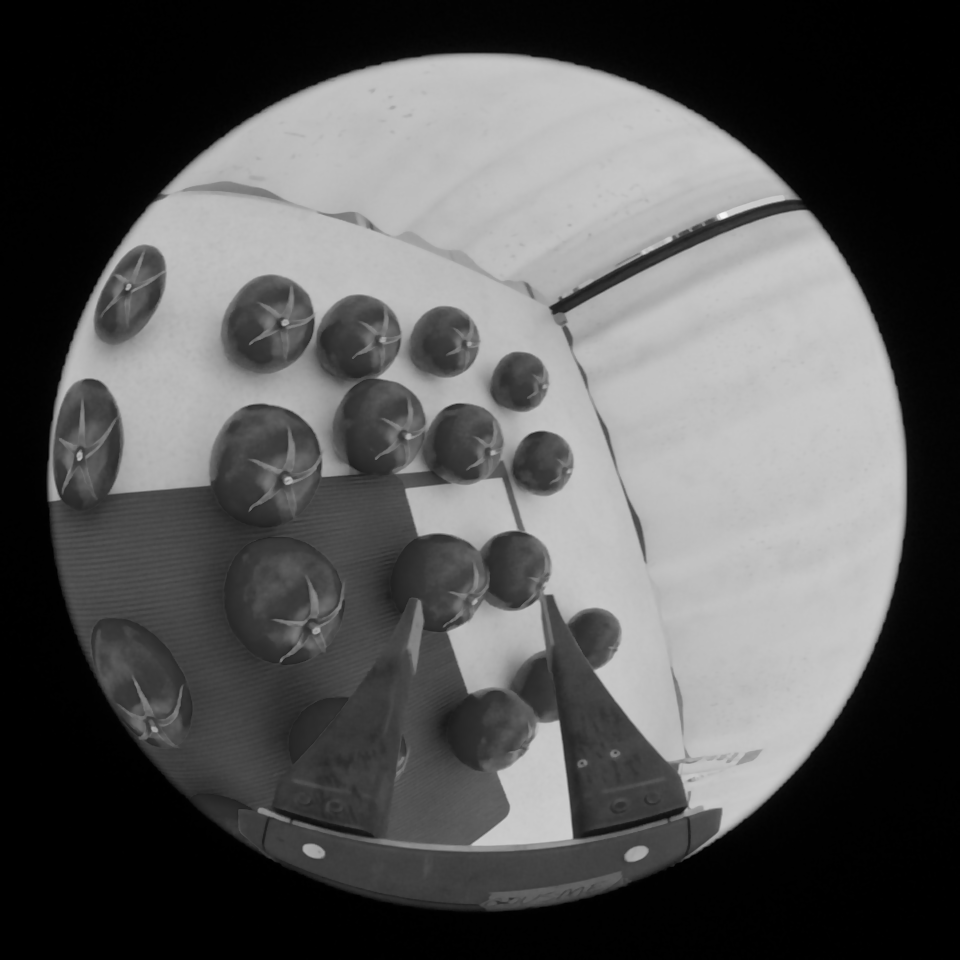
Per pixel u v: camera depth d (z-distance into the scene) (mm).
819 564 509
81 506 131
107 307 143
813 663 504
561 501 543
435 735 286
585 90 261
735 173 399
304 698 227
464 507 404
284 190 333
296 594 186
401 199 416
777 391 549
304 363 316
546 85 263
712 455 630
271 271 312
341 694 247
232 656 203
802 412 522
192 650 185
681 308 632
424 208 432
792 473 554
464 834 258
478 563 288
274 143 261
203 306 253
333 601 206
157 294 180
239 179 290
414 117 282
